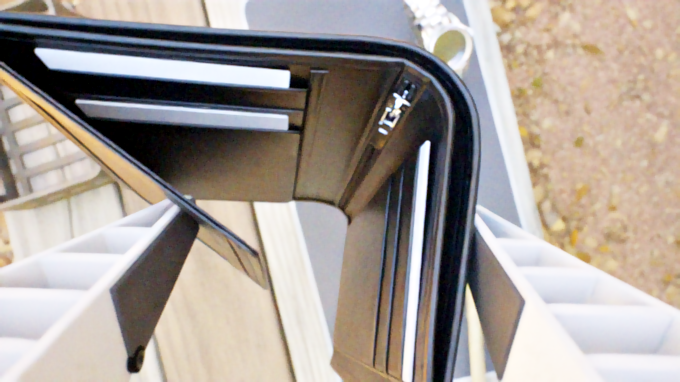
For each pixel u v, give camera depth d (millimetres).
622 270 1101
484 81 387
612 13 1084
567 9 1095
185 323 427
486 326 83
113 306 69
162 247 85
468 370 397
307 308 414
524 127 1123
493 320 80
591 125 1097
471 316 381
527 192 390
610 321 65
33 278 74
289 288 415
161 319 429
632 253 1098
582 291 77
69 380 58
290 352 419
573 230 1104
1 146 434
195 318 426
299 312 415
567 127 1103
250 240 417
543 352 62
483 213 101
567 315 65
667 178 1081
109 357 68
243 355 422
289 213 413
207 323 425
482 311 86
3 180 424
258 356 421
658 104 1080
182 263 97
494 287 80
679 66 1072
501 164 388
